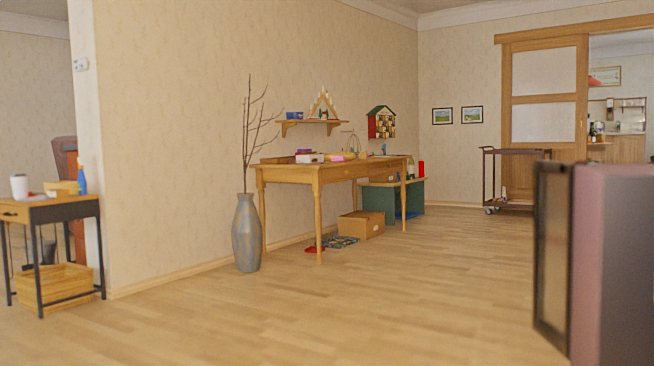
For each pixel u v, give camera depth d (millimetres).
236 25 3815
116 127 3010
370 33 5519
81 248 3544
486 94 6109
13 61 5850
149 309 2817
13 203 2717
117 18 2990
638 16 5063
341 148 5103
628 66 9189
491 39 6009
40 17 6016
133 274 3139
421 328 2431
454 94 6343
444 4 5996
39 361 2172
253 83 3992
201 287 3213
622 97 9294
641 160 8737
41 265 3114
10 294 2926
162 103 3279
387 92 5897
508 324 2447
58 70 6293
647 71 9024
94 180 3015
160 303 2917
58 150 5037
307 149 4306
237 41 3829
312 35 4628
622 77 9262
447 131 6445
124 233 3078
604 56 9399
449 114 6400
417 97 6605
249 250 3493
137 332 2480
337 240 4529
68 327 2569
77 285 2902
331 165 3701
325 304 2822
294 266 3674
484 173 5662
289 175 3808
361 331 2417
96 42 2885
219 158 3715
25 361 2174
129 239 3108
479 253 3903
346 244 4287
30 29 5995
